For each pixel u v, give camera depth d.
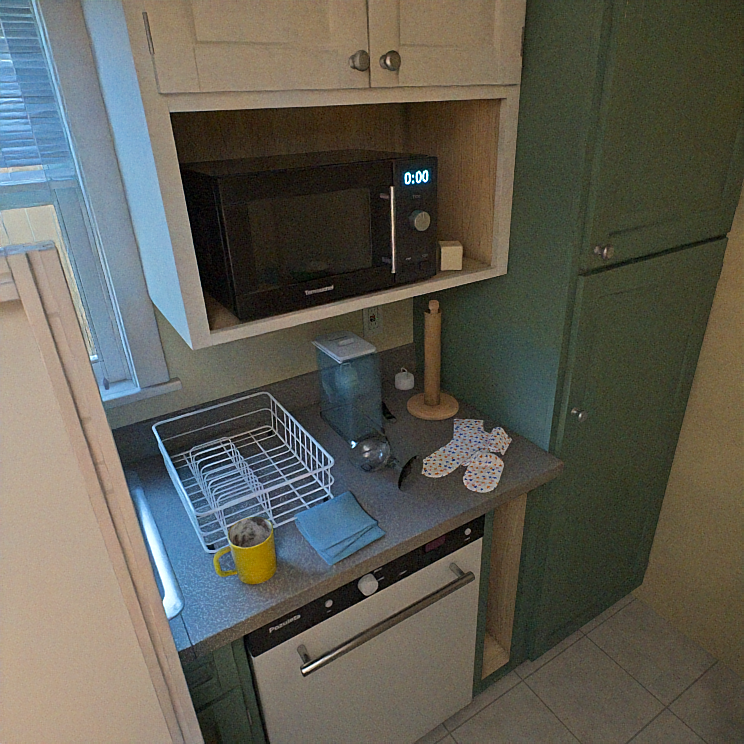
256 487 1.242
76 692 0.716
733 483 1.610
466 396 1.595
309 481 1.289
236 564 1.000
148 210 0.973
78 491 0.621
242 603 0.978
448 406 1.546
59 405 0.539
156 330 1.302
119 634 0.720
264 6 0.814
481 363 1.495
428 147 1.410
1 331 0.525
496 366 1.444
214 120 1.210
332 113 1.345
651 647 1.864
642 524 1.794
